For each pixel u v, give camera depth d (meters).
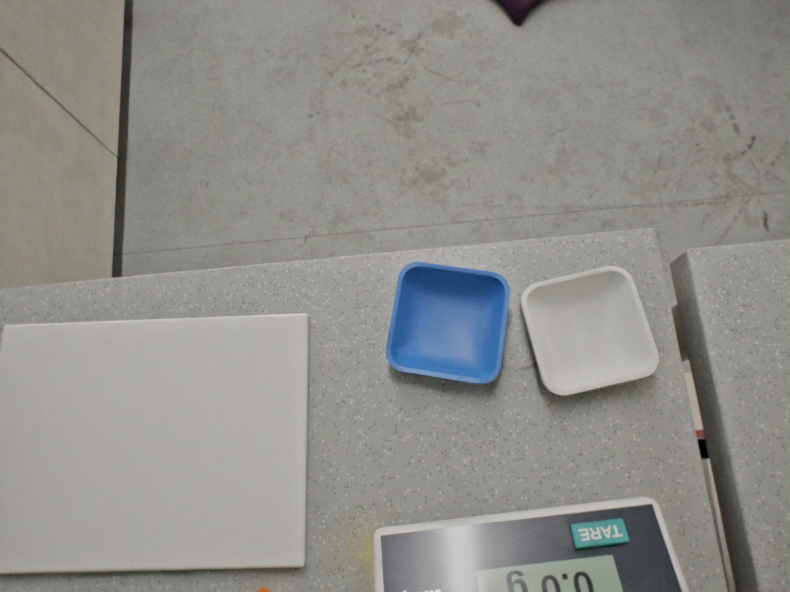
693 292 0.453
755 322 0.441
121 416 0.437
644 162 1.467
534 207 1.452
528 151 1.490
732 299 0.446
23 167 1.066
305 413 0.432
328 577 0.412
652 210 1.435
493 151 1.495
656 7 1.576
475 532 0.383
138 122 1.568
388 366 0.447
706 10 1.566
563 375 0.433
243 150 1.531
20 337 0.457
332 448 0.434
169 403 0.438
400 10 1.615
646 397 0.432
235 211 1.489
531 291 0.436
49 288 0.476
